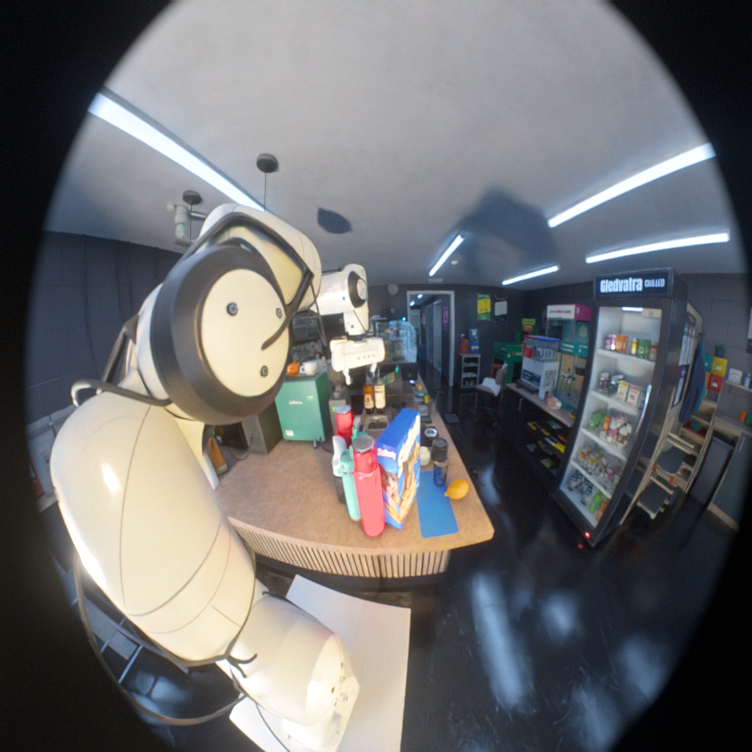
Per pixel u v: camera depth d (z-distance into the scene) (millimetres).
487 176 760
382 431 1109
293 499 621
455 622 674
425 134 557
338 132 518
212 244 96
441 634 631
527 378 1932
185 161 275
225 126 292
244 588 86
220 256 64
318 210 1071
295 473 762
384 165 753
